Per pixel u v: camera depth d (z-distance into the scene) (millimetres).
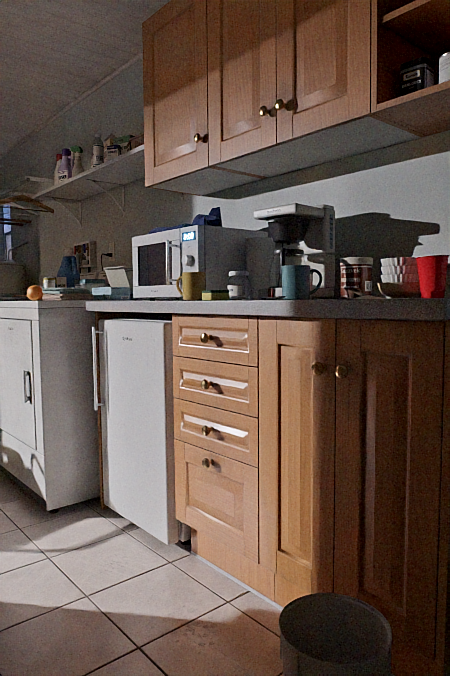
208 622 1431
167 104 2114
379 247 1754
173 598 1549
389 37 1394
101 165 2649
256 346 1408
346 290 1651
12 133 4135
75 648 1324
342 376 1153
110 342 2034
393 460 1102
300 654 918
